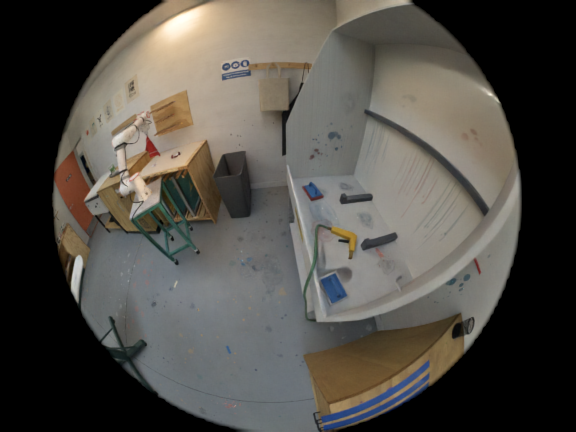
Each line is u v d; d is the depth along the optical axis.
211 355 0.633
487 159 0.127
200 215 1.608
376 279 0.600
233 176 1.312
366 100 0.771
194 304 0.974
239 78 1.101
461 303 0.181
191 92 1.068
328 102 0.786
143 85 0.737
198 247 1.429
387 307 0.145
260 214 1.787
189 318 0.858
